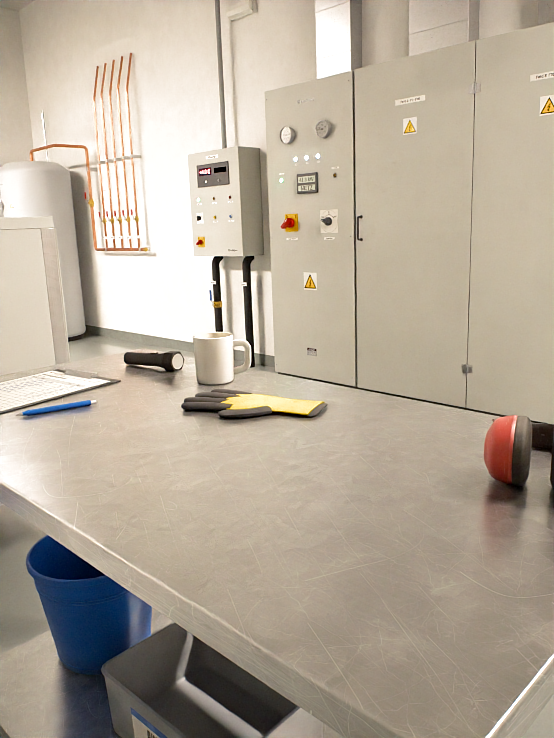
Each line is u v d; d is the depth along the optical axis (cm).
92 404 116.3
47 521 72.6
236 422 102.4
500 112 323.5
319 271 429.9
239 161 491.7
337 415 104.1
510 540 61.7
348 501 71.9
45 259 219.4
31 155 682.8
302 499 72.9
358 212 398.1
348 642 47.6
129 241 641.7
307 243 432.9
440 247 362.3
